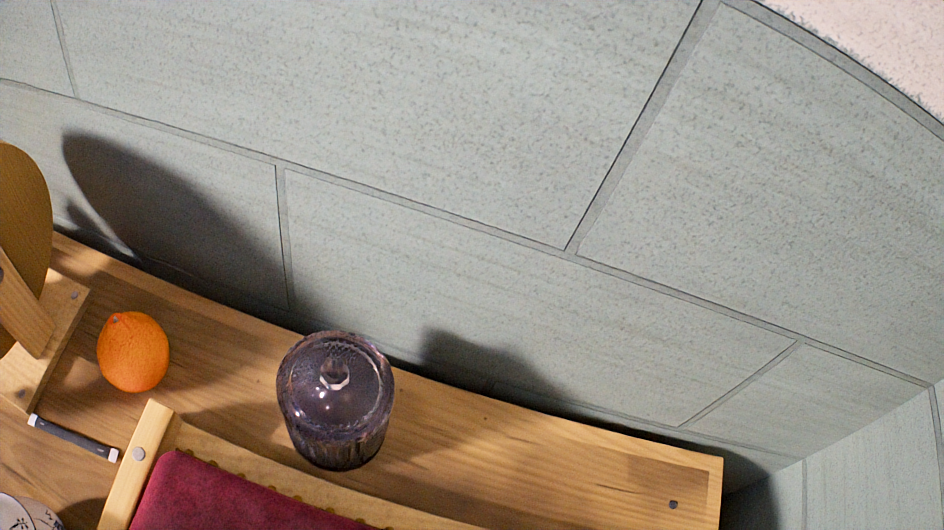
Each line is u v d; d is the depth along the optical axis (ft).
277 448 1.452
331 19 0.848
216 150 1.164
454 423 1.639
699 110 0.845
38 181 1.191
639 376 1.543
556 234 1.158
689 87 0.816
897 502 1.253
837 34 0.660
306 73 0.950
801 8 0.650
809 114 0.785
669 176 0.970
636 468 1.687
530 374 1.660
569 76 0.856
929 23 0.579
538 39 0.814
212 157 1.186
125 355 1.264
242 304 1.740
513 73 0.875
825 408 1.498
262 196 1.264
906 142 0.755
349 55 0.903
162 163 1.241
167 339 1.425
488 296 1.385
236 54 0.935
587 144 0.958
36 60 1.004
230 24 0.879
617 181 1.009
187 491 1.124
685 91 0.824
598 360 1.517
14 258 1.158
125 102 1.085
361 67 0.920
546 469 1.621
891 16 0.601
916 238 0.905
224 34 0.899
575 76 0.854
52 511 1.028
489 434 1.645
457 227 1.207
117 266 1.606
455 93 0.931
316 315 1.668
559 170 1.020
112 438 1.300
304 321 1.720
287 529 1.143
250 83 0.989
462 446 1.603
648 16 0.738
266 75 0.967
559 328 1.431
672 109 0.858
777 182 0.913
